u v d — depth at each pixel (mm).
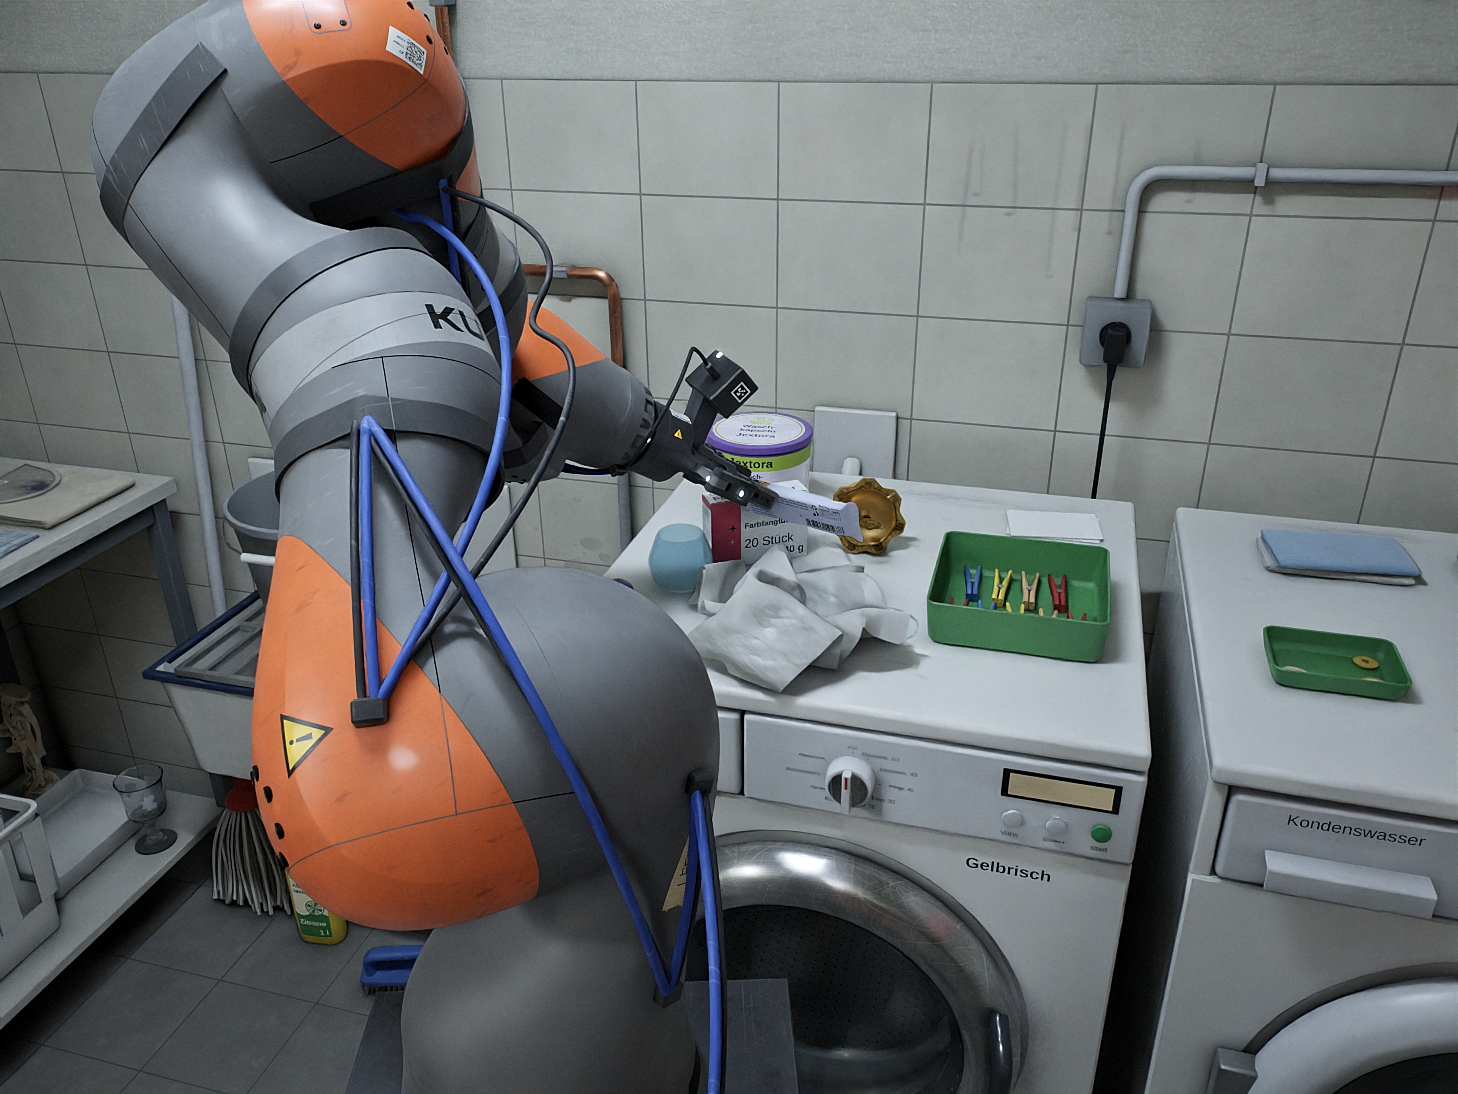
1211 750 1029
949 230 1536
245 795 2181
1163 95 1400
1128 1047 1359
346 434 590
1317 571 1309
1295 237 1425
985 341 1584
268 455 2019
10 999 1863
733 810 1185
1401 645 1178
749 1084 843
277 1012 2032
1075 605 1255
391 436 595
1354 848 1003
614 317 1691
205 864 2378
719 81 1539
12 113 1871
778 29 1497
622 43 1560
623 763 566
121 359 2021
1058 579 1302
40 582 1800
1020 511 1478
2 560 1735
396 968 2071
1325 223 1409
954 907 1167
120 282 1952
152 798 2131
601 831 548
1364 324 1444
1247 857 1036
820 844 1182
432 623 544
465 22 1608
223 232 651
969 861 1128
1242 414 1530
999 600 1248
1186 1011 1130
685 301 1682
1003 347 1581
